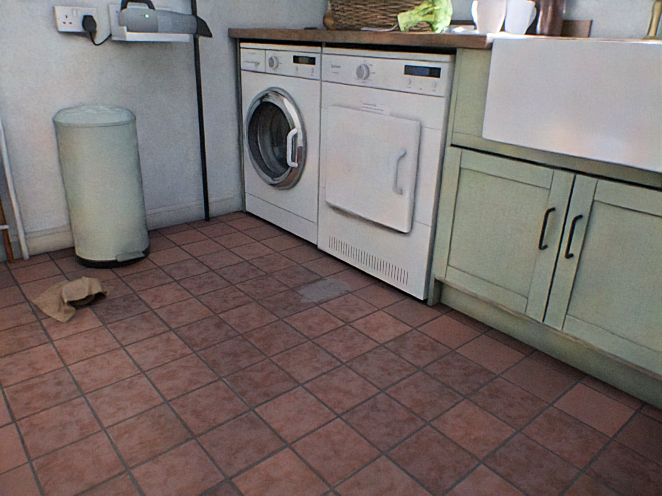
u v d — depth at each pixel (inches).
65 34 78.52
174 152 95.88
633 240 49.65
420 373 58.23
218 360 59.35
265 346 62.30
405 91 67.02
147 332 64.37
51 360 58.36
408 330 66.75
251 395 53.79
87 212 77.60
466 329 67.39
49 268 80.52
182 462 45.16
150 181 94.56
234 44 97.07
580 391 56.10
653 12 61.66
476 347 63.51
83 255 80.97
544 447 48.26
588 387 56.79
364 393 54.66
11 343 61.24
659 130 45.03
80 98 82.62
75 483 42.73
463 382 56.94
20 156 79.61
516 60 53.54
